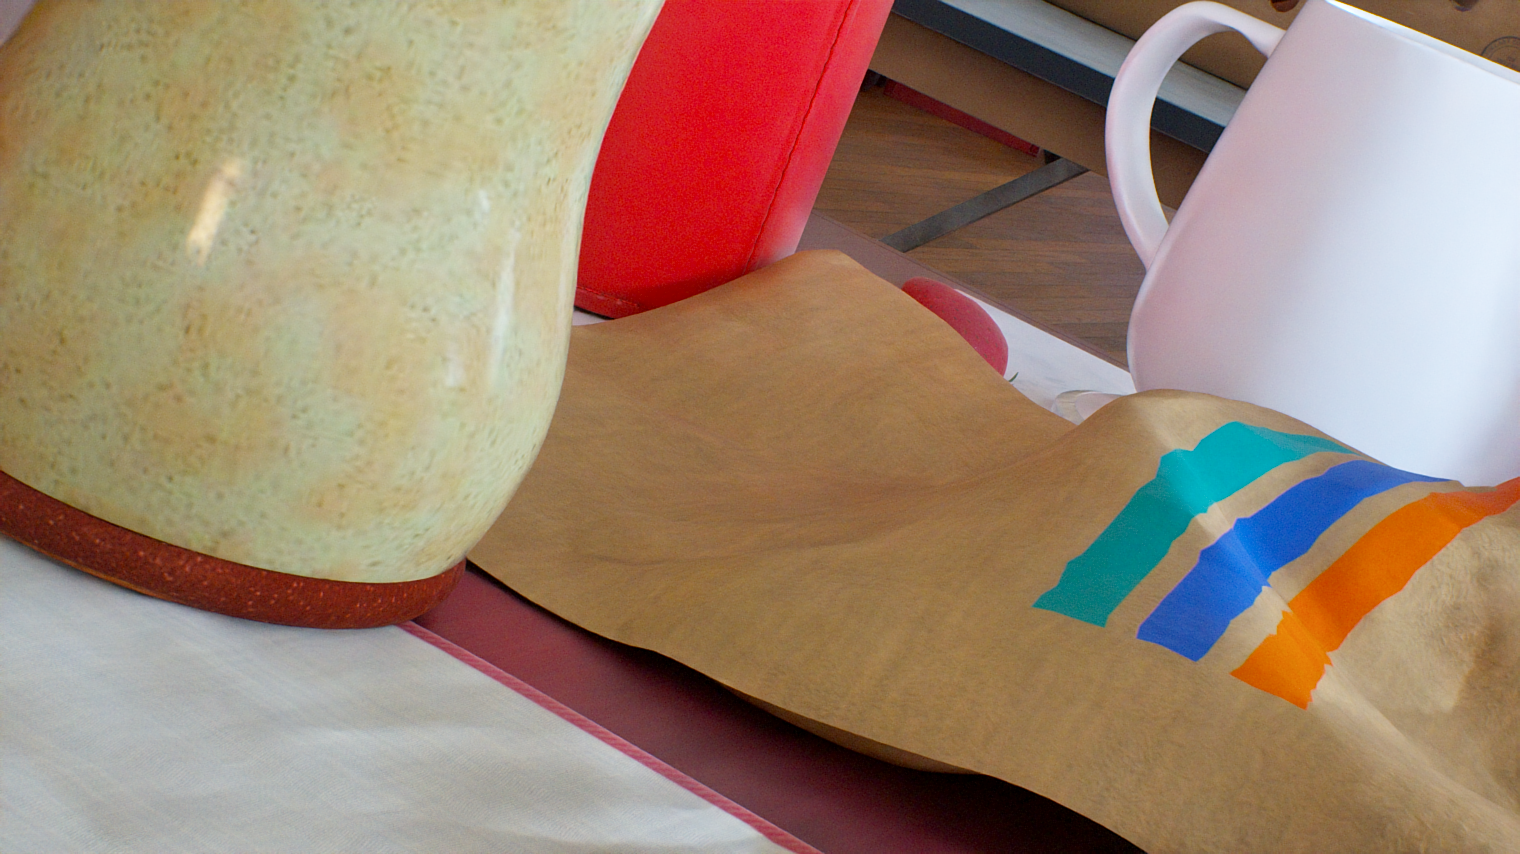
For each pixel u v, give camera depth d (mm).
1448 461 573
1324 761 366
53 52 336
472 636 374
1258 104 589
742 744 374
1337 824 364
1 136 336
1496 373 570
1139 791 364
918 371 548
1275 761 365
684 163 557
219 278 326
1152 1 2269
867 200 6083
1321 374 568
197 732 312
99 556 336
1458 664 444
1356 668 437
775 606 388
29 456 335
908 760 372
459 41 328
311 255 328
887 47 2017
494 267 341
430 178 332
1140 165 624
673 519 446
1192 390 583
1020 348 701
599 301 562
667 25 548
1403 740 413
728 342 535
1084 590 389
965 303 580
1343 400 568
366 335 331
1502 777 440
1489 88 560
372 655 352
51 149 331
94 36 333
